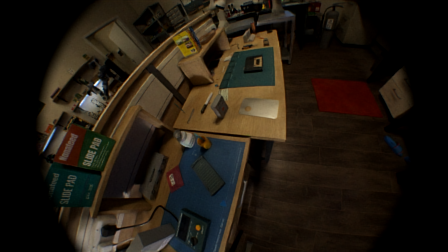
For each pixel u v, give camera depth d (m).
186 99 0.643
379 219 0.394
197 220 0.254
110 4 1.124
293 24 0.920
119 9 1.318
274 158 0.978
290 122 1.070
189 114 0.544
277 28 1.712
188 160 0.383
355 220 0.484
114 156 0.231
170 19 1.769
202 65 0.492
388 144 0.556
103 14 1.106
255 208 0.837
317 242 0.533
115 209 0.225
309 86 1.164
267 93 0.429
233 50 0.728
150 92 0.409
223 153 0.347
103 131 0.264
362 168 0.614
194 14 1.758
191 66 0.510
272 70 0.480
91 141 0.188
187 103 0.596
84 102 1.284
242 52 0.663
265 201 0.836
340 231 0.500
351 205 0.546
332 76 1.094
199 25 0.617
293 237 0.620
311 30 1.324
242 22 1.162
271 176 0.916
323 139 0.866
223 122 0.441
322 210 0.630
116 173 0.298
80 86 1.173
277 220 0.729
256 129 0.376
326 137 0.861
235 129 0.406
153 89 0.420
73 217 0.156
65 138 0.134
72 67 0.981
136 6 1.521
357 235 0.427
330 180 0.702
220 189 0.298
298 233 0.621
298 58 1.453
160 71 0.433
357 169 0.632
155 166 0.433
